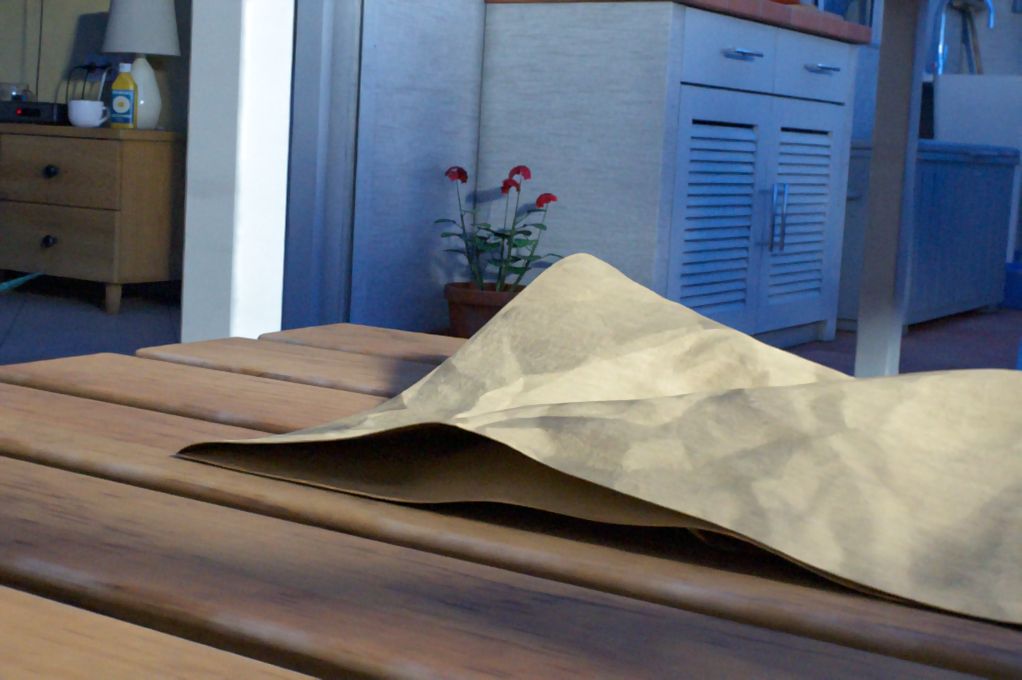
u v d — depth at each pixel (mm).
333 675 211
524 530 278
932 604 240
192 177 760
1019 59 6668
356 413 386
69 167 4157
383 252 3332
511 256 3389
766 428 289
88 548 253
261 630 219
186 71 4491
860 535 260
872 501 270
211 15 747
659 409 294
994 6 6714
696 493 267
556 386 381
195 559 249
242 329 755
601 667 207
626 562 260
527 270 3343
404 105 3340
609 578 255
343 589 237
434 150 3454
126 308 4322
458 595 237
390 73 3286
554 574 261
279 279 775
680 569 257
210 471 314
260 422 374
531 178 3522
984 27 6743
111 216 4078
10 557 248
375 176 3279
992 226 5200
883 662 215
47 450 329
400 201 3365
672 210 3407
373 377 445
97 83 4702
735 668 209
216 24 745
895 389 301
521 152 3533
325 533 270
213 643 223
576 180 3456
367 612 226
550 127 3486
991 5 6172
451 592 238
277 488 302
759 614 241
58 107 4288
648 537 278
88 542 256
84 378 419
